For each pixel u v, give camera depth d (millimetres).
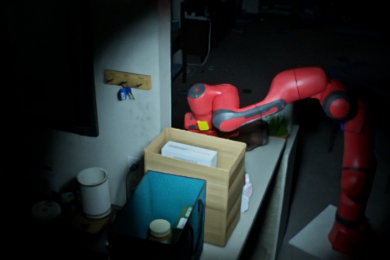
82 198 2020
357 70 3828
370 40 6724
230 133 1963
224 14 6292
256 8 7685
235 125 1760
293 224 3327
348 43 6577
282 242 3169
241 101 4960
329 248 2012
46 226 2052
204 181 1635
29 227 2042
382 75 3891
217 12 5848
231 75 5528
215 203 1710
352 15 7311
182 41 5002
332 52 6248
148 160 1739
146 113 1937
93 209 2030
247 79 5439
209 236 1790
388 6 7132
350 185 1799
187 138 1867
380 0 7134
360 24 7260
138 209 1630
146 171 1670
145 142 2003
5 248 2683
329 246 2022
